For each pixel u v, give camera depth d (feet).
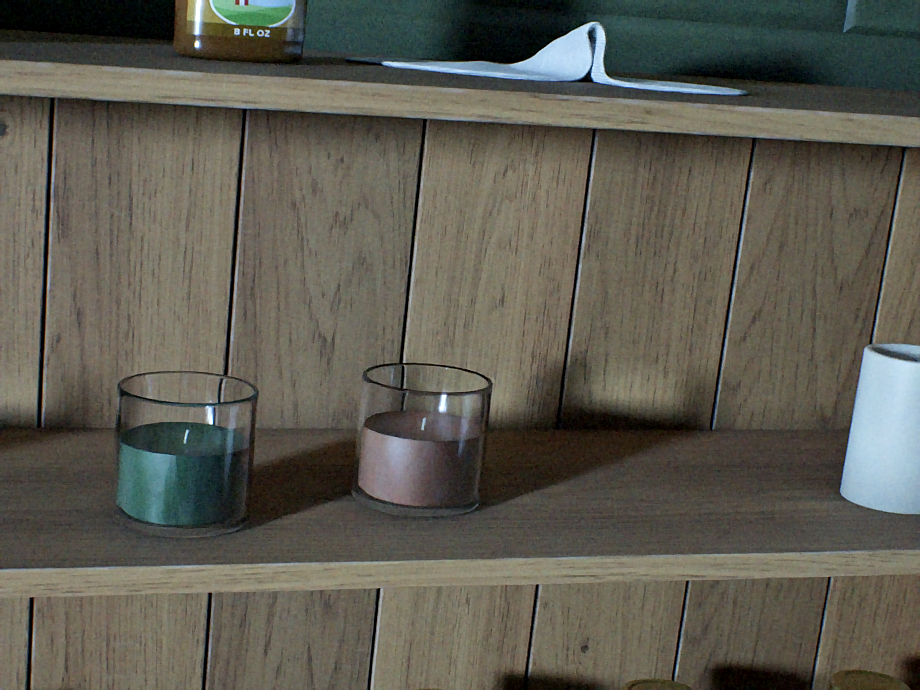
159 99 2.739
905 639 4.693
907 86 4.272
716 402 4.322
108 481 3.495
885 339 4.402
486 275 4.046
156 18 3.718
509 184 3.997
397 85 2.844
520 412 4.172
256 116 3.787
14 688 4.011
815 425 4.417
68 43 3.265
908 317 4.403
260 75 2.781
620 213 4.096
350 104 2.827
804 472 3.996
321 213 3.891
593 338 4.170
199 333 3.891
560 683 4.424
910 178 4.289
